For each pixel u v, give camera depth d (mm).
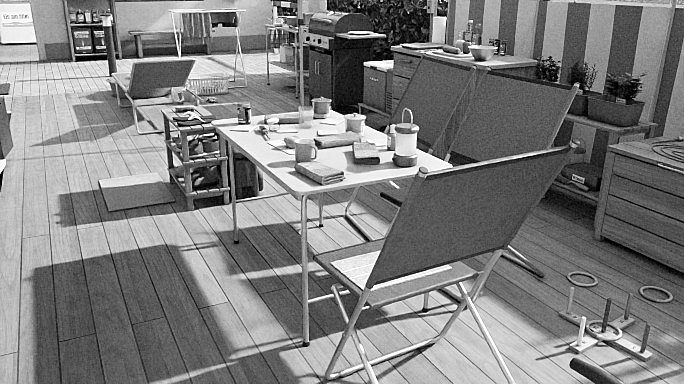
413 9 6340
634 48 3729
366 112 6418
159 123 5896
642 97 3732
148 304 2666
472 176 1522
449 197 1549
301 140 2395
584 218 3640
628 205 3114
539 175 1695
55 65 9576
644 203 3025
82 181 4239
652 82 3653
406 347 2330
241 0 11304
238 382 2160
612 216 3228
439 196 1521
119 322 2527
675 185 2856
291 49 7696
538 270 2846
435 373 2215
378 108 5448
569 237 3374
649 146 3148
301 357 2303
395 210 3748
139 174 4394
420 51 4553
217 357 2300
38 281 2860
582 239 3349
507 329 2493
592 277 2909
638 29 3679
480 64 3930
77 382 2155
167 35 10899
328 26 6031
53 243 3263
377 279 1720
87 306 2648
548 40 4352
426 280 1996
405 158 2316
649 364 2273
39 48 10030
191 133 3573
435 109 3193
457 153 2968
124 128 5698
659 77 3596
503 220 1815
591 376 1236
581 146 4215
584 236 3388
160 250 3188
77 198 3918
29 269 2976
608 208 3233
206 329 2481
